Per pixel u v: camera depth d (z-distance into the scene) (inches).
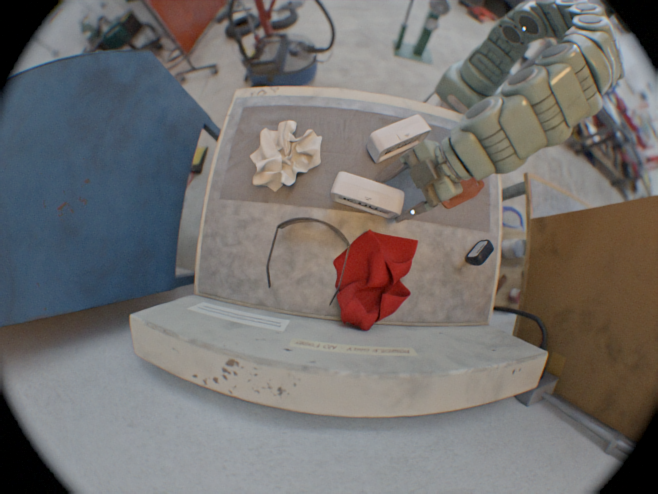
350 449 8.79
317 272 17.22
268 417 10.81
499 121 6.91
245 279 17.21
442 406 9.00
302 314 17.24
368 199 14.50
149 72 10.93
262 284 17.19
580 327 9.26
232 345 9.99
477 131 7.96
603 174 54.69
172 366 9.13
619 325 5.02
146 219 16.30
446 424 10.41
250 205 17.46
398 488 5.62
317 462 7.59
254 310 16.60
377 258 15.69
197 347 9.19
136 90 10.51
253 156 17.58
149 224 16.83
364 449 8.80
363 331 15.15
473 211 17.36
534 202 18.06
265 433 9.26
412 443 9.05
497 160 8.50
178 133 18.38
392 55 56.06
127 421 5.48
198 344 9.23
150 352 9.15
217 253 17.30
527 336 15.82
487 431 8.58
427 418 11.42
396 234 17.32
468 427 9.57
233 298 17.14
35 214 4.06
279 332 13.07
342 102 17.84
